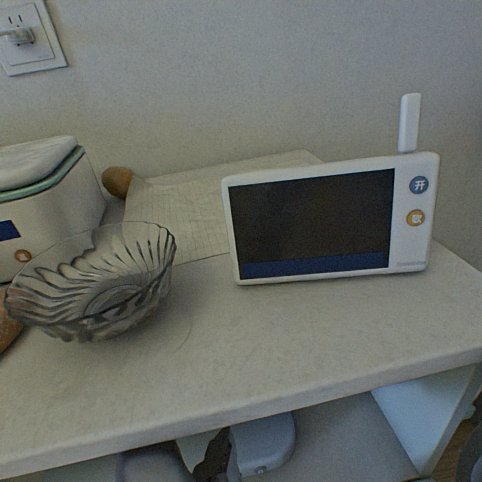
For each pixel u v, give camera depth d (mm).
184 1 417
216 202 392
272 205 213
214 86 479
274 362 185
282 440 362
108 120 479
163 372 190
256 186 209
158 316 232
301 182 206
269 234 221
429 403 299
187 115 495
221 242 308
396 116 555
